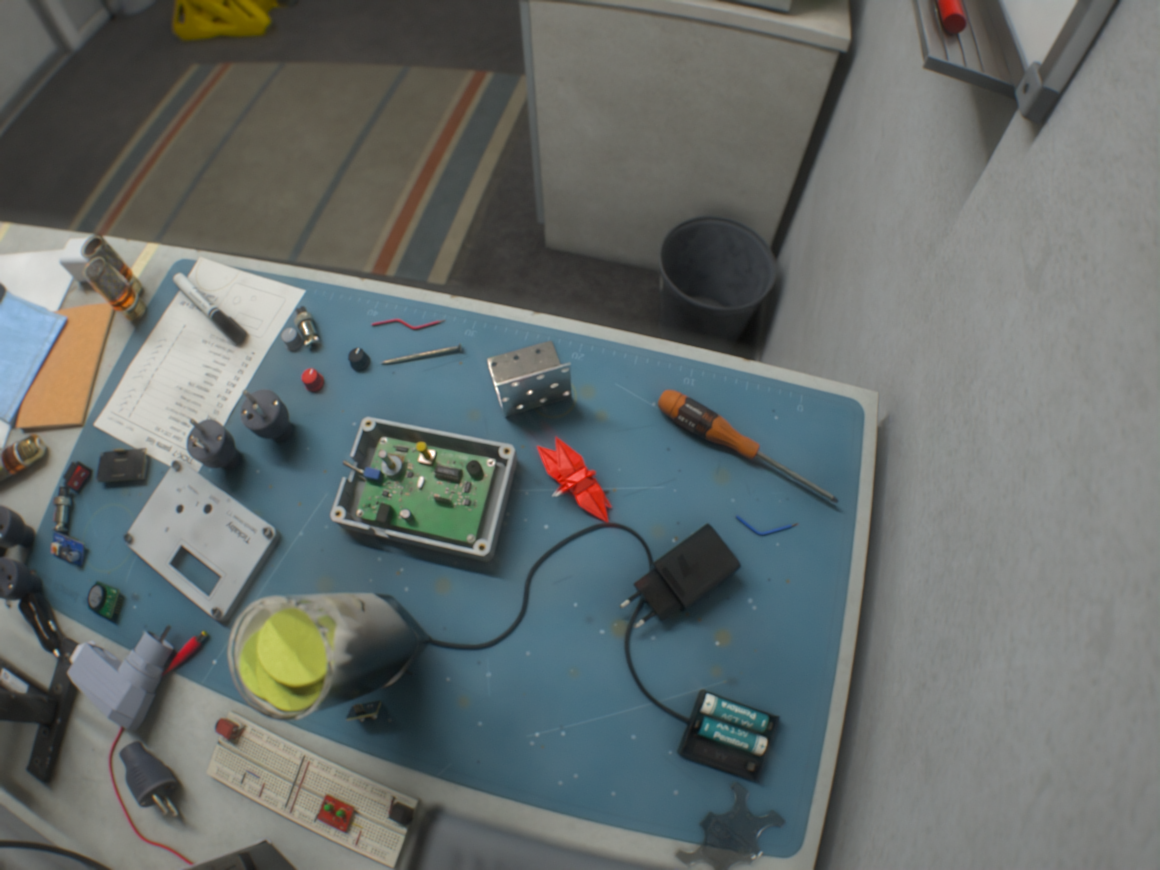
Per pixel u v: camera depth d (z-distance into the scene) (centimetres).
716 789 42.3
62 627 45.9
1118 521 23.2
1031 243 35.3
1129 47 24.5
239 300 59.3
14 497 50.7
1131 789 17.4
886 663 44.3
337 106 198.2
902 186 64.4
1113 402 25.2
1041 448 31.0
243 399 54.8
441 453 51.2
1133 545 21.8
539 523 50.5
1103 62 27.2
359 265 169.3
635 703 44.9
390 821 40.5
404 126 192.6
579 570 49.0
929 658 37.9
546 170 144.6
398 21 220.4
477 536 49.4
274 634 32.7
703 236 145.6
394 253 170.8
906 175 63.4
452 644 46.2
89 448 52.7
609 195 147.4
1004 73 37.8
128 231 177.8
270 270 61.0
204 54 218.6
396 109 196.4
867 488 51.8
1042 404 31.7
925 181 57.2
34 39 210.2
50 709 40.9
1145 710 18.3
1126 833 16.6
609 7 102.1
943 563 39.8
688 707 44.8
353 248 171.8
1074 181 30.5
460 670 45.8
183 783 41.4
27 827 40.5
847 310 79.7
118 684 41.0
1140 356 23.5
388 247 171.7
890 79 74.3
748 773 42.6
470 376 55.7
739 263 148.8
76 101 212.8
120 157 193.6
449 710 44.6
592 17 104.8
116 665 42.9
